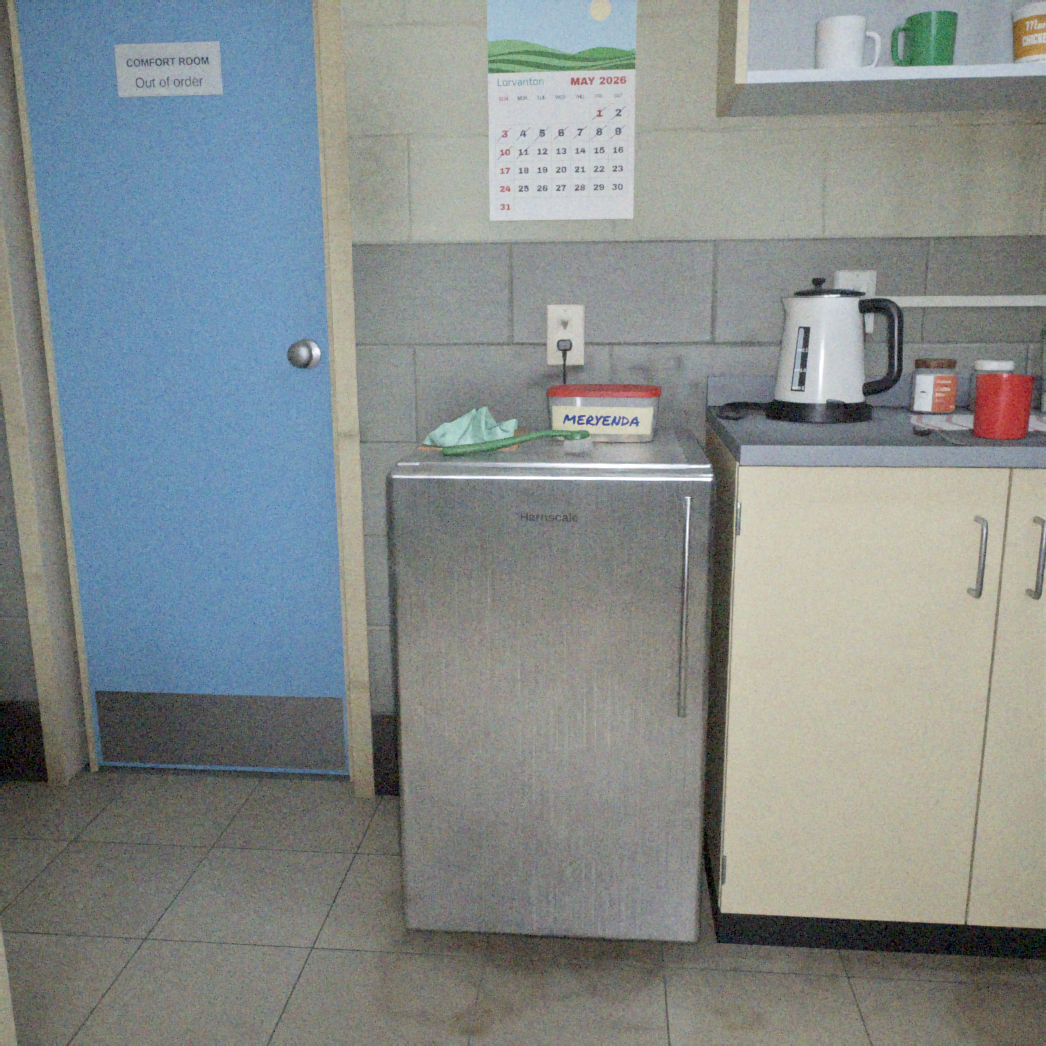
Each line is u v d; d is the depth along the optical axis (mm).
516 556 1525
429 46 1885
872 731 1539
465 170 1928
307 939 1733
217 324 2115
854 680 1525
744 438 1512
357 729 2190
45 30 2017
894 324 1660
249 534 2211
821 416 1683
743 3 1543
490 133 1905
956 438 1495
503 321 1984
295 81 1994
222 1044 1490
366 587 2132
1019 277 1877
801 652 1523
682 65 1852
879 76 1547
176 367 2144
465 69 1888
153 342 2136
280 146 2024
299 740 2308
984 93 1659
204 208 2065
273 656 2269
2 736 2294
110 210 2084
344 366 2018
